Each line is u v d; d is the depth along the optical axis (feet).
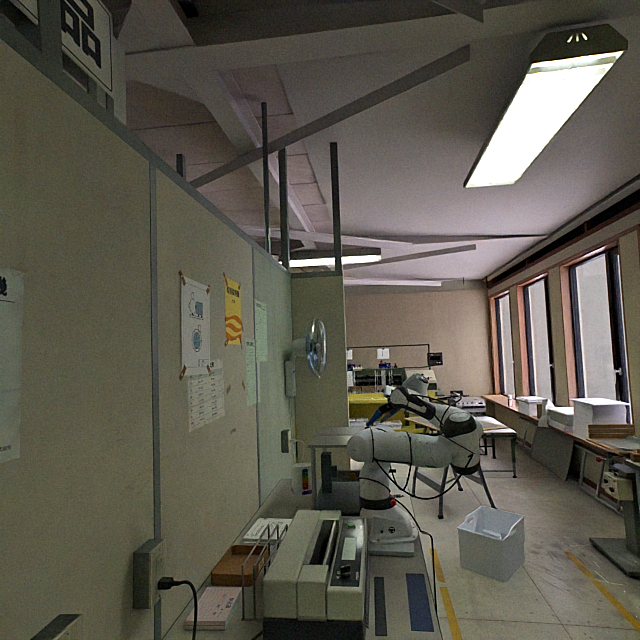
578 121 8.462
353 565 3.517
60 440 2.445
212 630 3.489
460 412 4.718
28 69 2.360
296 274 9.470
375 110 8.230
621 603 8.191
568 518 12.063
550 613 7.907
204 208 4.710
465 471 4.637
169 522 3.636
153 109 8.170
